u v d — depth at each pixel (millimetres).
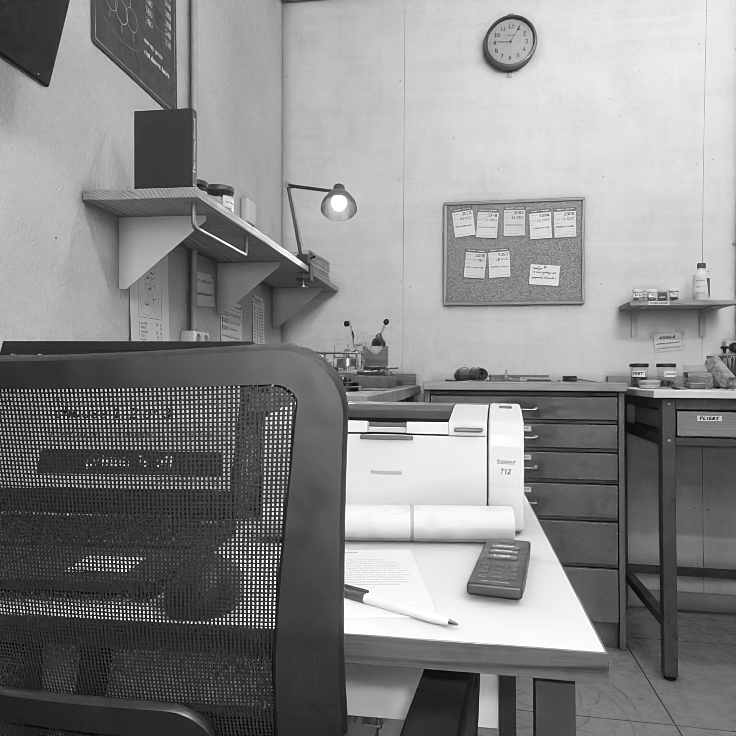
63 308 1348
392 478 851
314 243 2923
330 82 2920
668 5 2710
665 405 2059
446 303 2814
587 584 2281
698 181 2684
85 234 1426
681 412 2048
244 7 2448
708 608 2653
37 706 459
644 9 2724
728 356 2380
